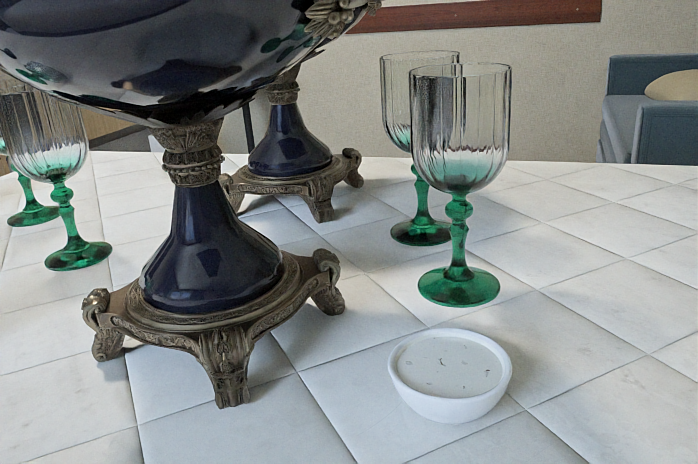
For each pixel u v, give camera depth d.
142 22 0.269
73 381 0.427
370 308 0.497
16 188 0.951
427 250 0.600
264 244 0.445
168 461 0.344
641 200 0.688
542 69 2.638
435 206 0.721
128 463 0.344
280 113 0.714
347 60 2.943
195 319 0.400
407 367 0.367
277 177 0.704
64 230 0.740
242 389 0.381
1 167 2.995
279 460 0.339
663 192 0.708
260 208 0.762
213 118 0.384
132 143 4.302
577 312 0.466
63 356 0.460
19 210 0.835
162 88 0.313
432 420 0.348
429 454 0.334
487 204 0.714
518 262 0.558
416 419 0.363
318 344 0.451
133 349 0.463
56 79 0.303
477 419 0.359
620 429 0.340
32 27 0.270
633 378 0.383
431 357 0.375
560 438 0.338
